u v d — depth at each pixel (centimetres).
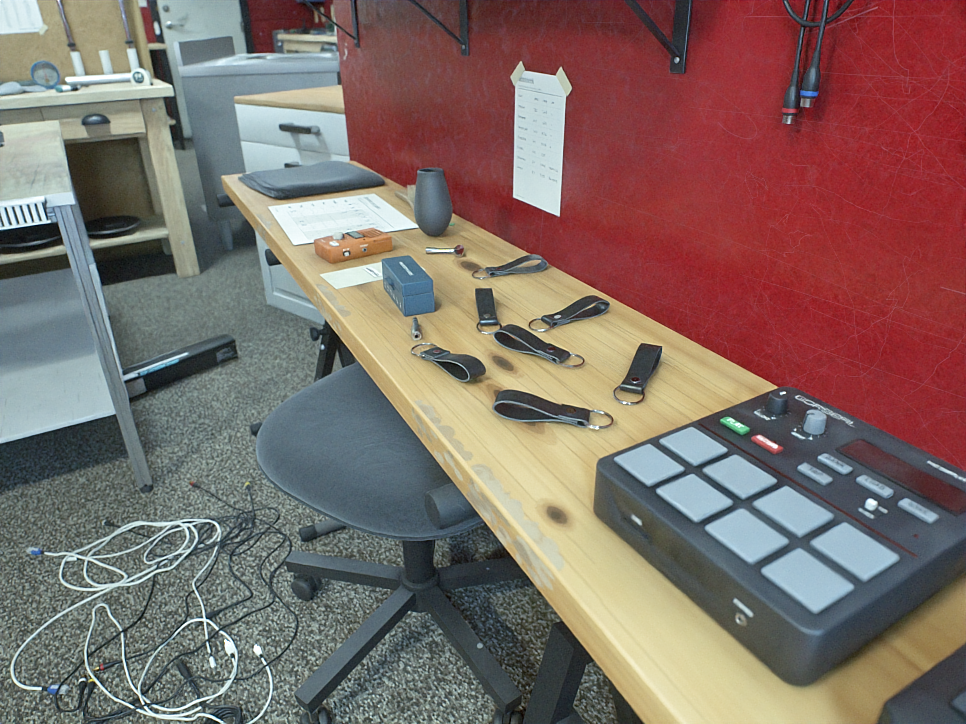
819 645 35.3
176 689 116.7
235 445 183.7
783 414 53.7
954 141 60.1
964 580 43.8
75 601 134.7
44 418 153.9
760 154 77.6
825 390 78.1
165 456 179.5
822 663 36.4
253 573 141.2
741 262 83.8
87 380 170.0
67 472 173.7
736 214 82.6
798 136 73.0
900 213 65.8
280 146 231.6
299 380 215.9
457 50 127.6
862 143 67.2
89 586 138.3
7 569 142.8
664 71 86.5
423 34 137.0
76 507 161.0
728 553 40.1
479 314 82.3
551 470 55.4
